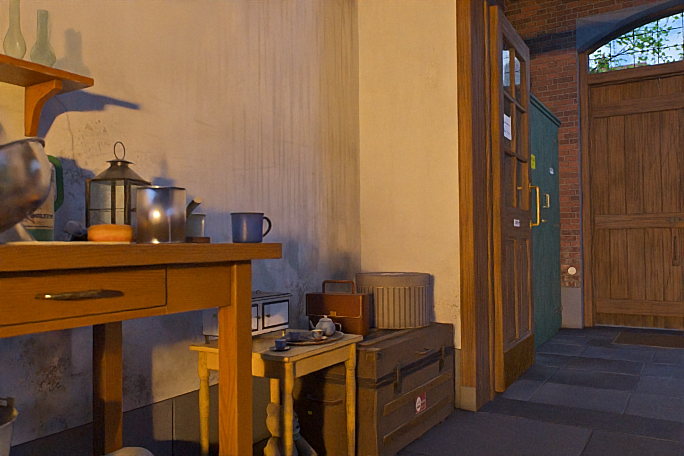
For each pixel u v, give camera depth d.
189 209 1.316
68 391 1.656
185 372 2.041
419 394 2.377
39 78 1.481
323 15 2.871
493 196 3.128
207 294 1.295
